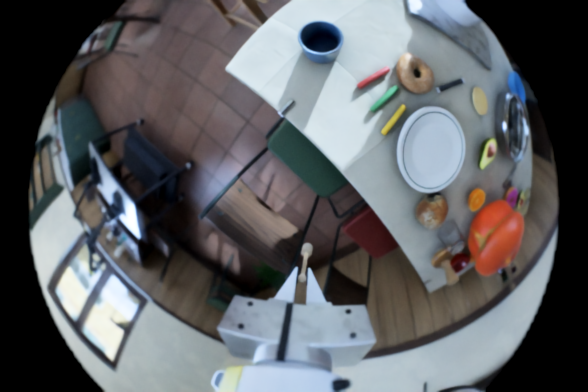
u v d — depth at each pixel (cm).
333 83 24.9
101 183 68.8
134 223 82.3
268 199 135.3
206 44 67.4
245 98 92.2
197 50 69.9
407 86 20.2
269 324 11.8
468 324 28.5
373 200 37.2
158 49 62.7
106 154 118.4
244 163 120.4
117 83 75.4
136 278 125.9
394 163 31.1
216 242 185.4
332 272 69.9
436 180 28.6
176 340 117.1
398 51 17.3
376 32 16.1
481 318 24.3
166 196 127.6
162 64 73.7
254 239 50.3
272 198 134.0
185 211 166.0
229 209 48.1
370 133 28.9
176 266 179.1
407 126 24.0
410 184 30.2
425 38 12.6
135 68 69.8
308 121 30.1
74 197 76.0
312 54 18.2
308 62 23.1
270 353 9.0
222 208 46.4
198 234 185.1
